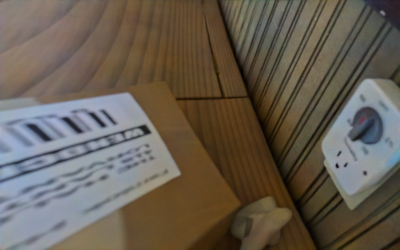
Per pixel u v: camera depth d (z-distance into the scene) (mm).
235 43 563
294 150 345
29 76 323
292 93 360
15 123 212
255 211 259
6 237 176
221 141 339
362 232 244
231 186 291
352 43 269
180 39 465
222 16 670
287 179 359
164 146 212
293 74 358
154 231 177
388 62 228
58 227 177
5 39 356
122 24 428
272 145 398
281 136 376
